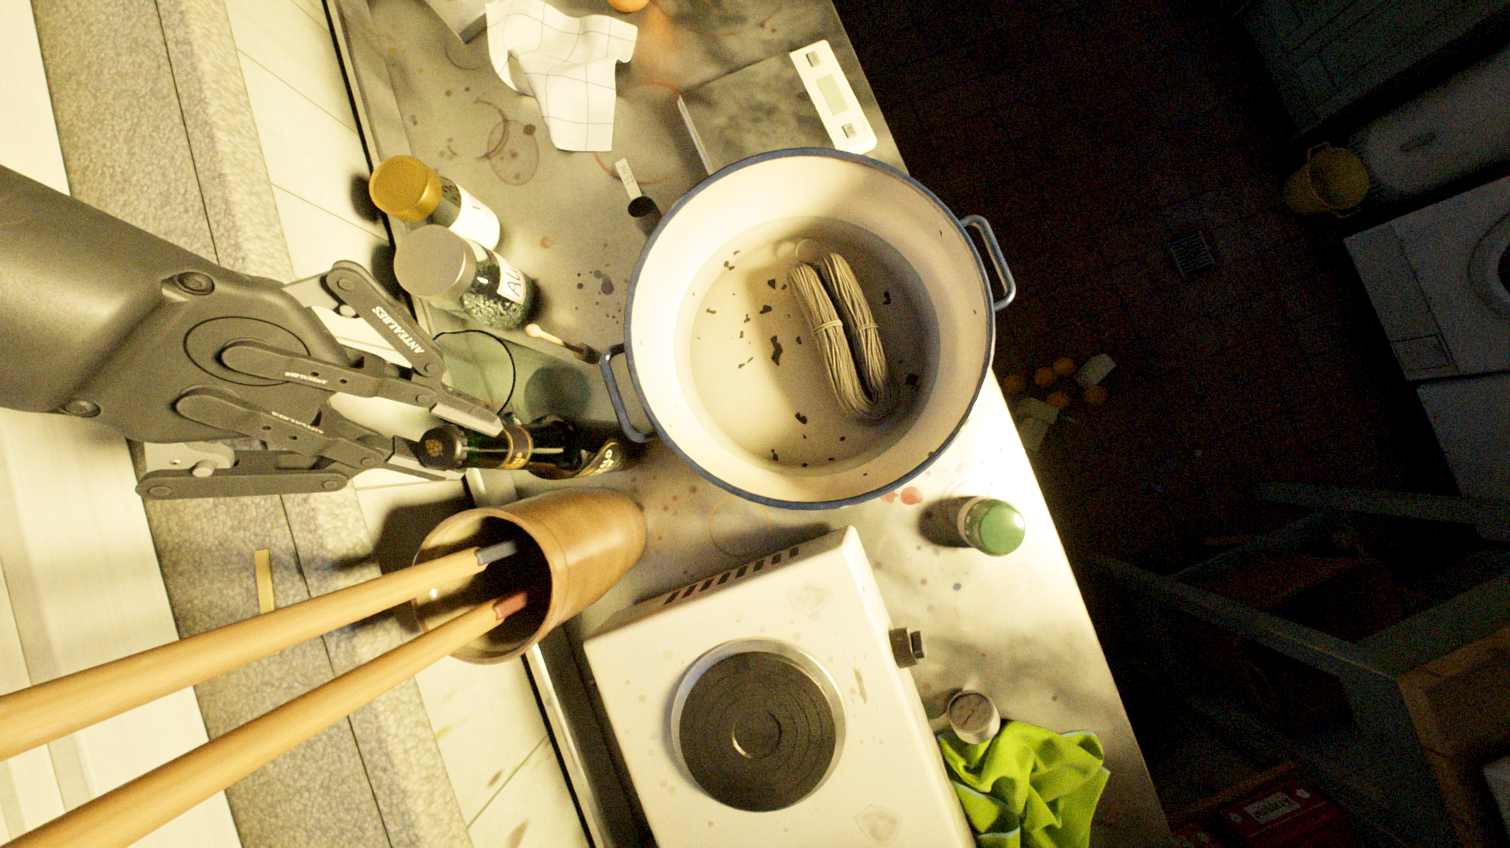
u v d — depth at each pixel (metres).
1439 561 1.181
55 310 0.102
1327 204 1.231
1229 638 0.878
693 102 0.431
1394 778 0.615
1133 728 1.049
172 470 0.148
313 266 0.320
